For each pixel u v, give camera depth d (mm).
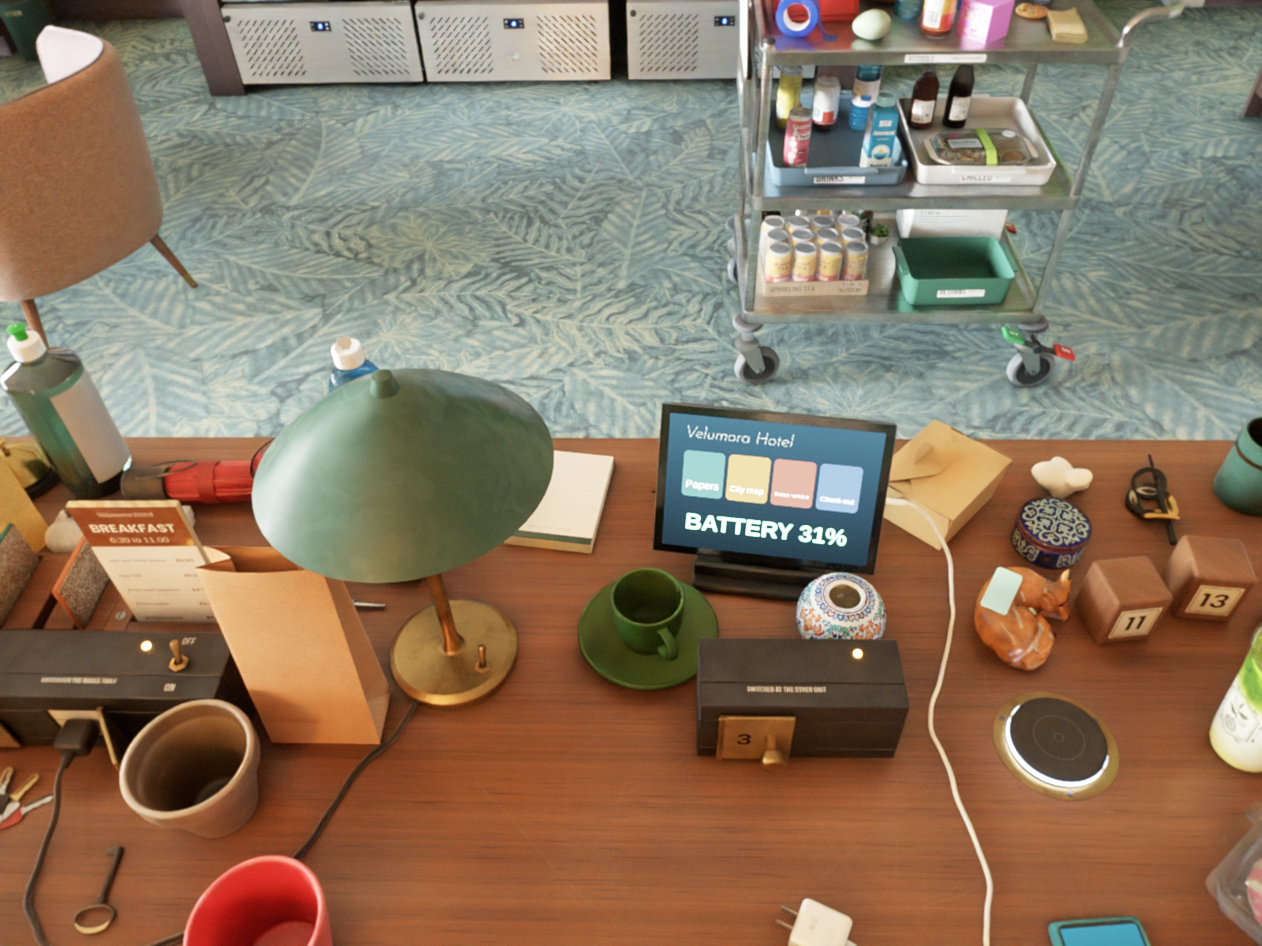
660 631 978
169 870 886
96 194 2652
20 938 846
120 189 2713
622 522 1174
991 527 1156
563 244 3272
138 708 921
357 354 1032
